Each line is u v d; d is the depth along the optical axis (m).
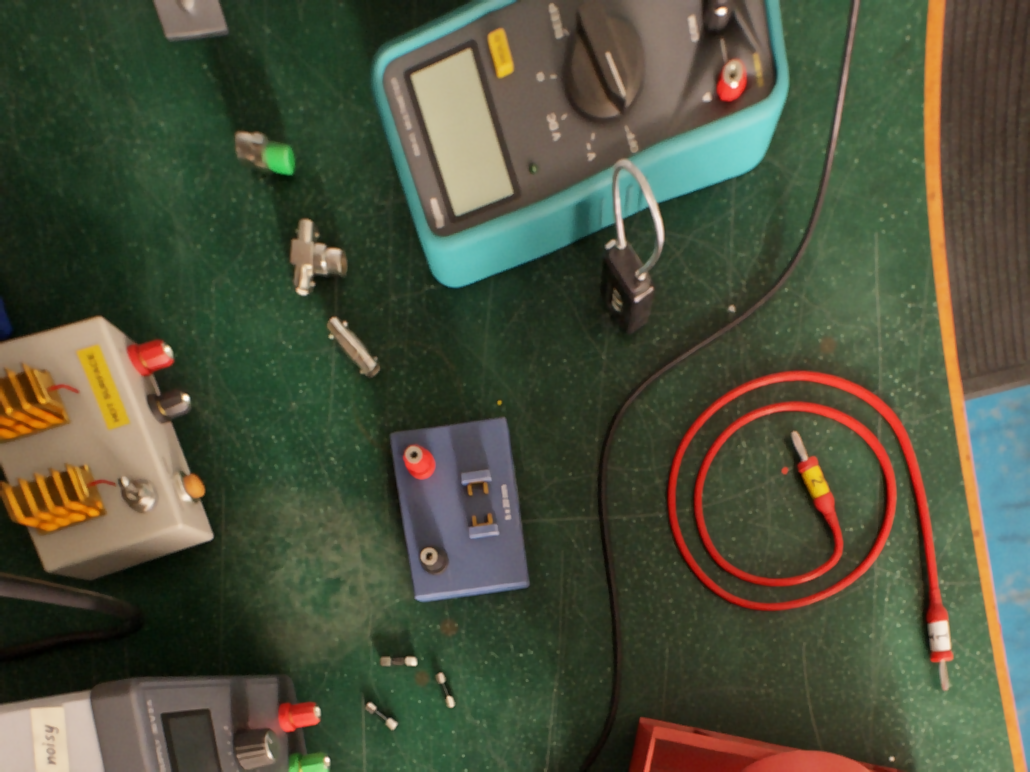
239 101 0.420
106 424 0.393
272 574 0.434
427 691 0.435
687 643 0.427
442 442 0.406
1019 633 1.100
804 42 0.407
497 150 0.379
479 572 0.410
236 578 0.435
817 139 0.409
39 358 0.392
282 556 0.433
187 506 0.409
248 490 0.432
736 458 0.420
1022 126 1.060
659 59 0.375
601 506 0.421
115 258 0.427
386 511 0.429
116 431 0.393
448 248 0.382
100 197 0.426
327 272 0.415
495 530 0.401
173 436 0.422
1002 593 1.098
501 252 0.398
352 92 0.417
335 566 0.433
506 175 0.380
